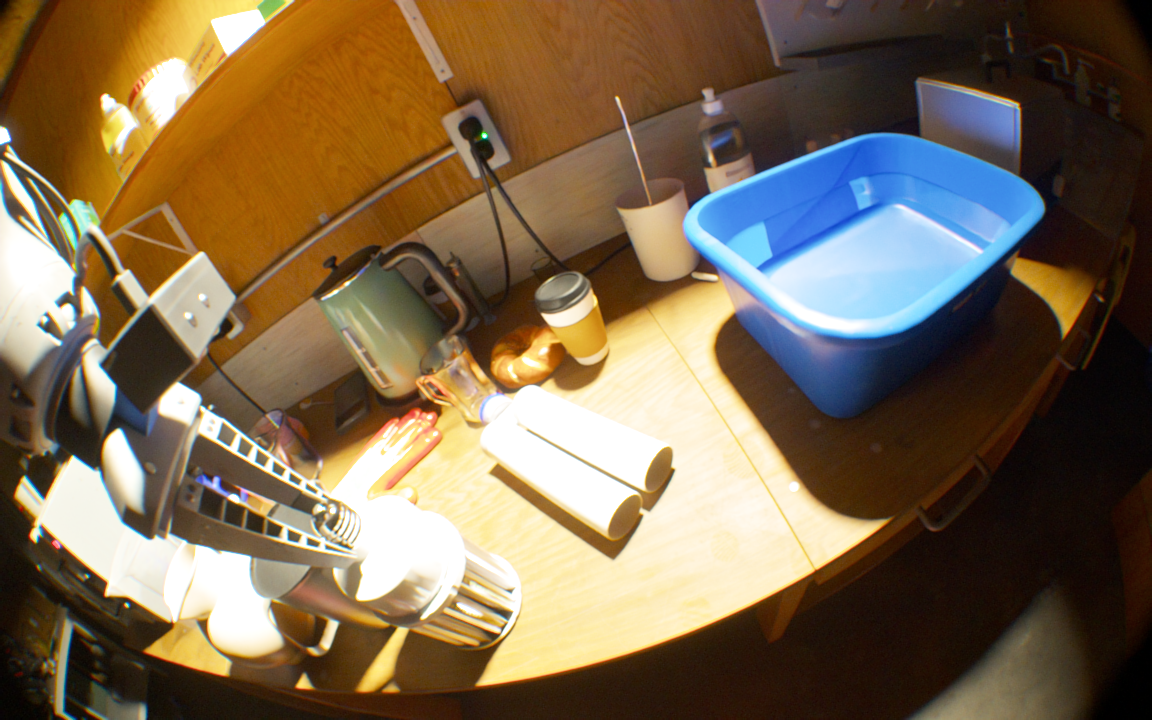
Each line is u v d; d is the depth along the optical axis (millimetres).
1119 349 469
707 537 278
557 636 259
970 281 173
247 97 407
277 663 250
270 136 503
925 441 238
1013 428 502
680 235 508
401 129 561
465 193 646
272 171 537
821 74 595
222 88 316
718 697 698
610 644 240
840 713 513
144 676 815
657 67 577
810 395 305
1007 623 384
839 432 288
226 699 934
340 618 261
